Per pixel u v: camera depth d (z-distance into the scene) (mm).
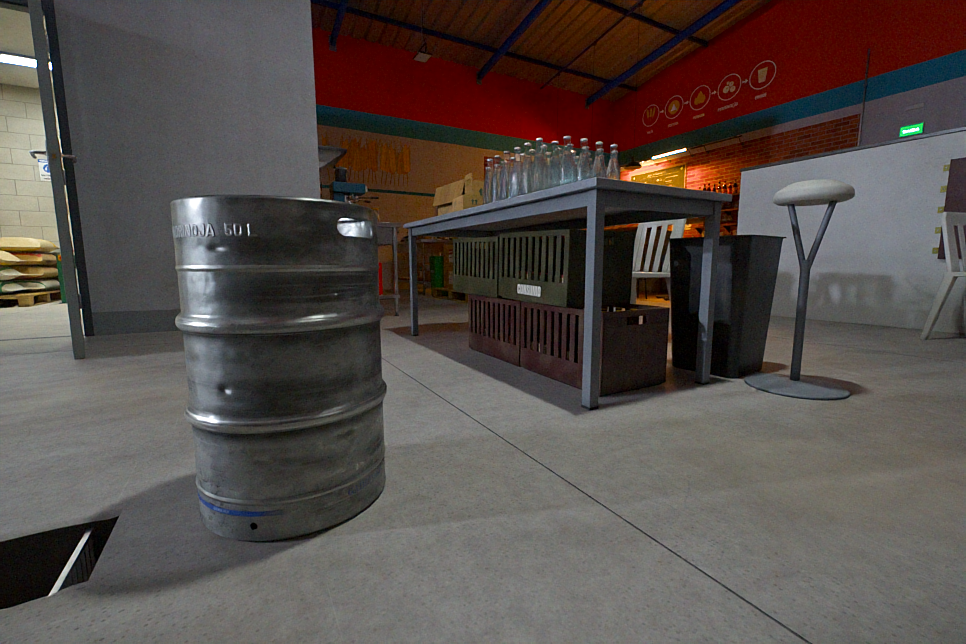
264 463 739
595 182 1312
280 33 3294
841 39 6597
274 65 3299
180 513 849
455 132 8616
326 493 785
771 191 3966
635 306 1843
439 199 2782
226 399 725
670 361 2155
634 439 1202
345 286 779
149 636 569
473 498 902
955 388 1683
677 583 661
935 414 1395
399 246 7380
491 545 751
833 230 3572
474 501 890
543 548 743
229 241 686
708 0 7253
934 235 3055
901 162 3181
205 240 692
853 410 1434
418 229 2720
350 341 796
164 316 3141
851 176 3444
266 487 744
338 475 798
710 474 1002
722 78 8222
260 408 725
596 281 1389
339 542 760
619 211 1954
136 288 3043
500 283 2122
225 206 679
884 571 686
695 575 678
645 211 1935
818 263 3680
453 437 1218
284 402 733
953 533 782
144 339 2816
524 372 1943
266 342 713
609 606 617
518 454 1109
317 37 7226
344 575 680
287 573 684
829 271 3615
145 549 742
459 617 598
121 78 2879
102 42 2814
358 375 818
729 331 1801
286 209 698
